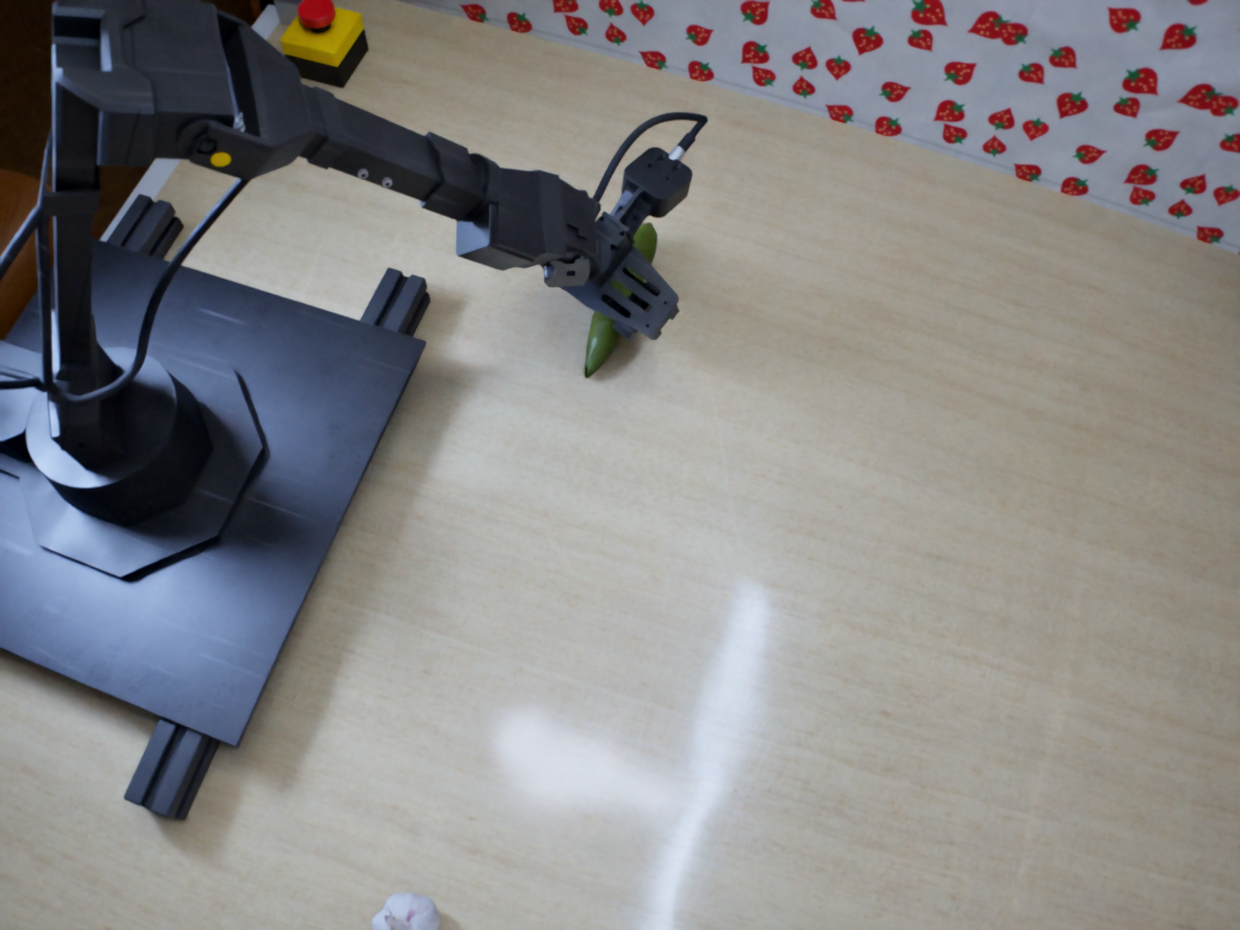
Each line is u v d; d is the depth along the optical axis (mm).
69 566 744
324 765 738
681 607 806
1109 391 918
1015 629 813
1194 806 756
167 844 705
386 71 1040
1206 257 998
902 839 737
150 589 741
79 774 722
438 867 712
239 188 563
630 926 702
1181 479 882
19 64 2009
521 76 1045
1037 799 754
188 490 762
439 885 706
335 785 732
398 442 855
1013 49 883
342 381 825
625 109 1032
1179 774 766
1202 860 737
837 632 804
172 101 439
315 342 840
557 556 819
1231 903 723
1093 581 835
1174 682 799
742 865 724
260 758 737
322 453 797
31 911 677
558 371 893
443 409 871
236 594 743
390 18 1075
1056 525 855
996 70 912
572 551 822
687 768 752
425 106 1020
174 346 831
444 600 798
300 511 775
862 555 834
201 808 718
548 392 883
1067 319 950
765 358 911
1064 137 954
